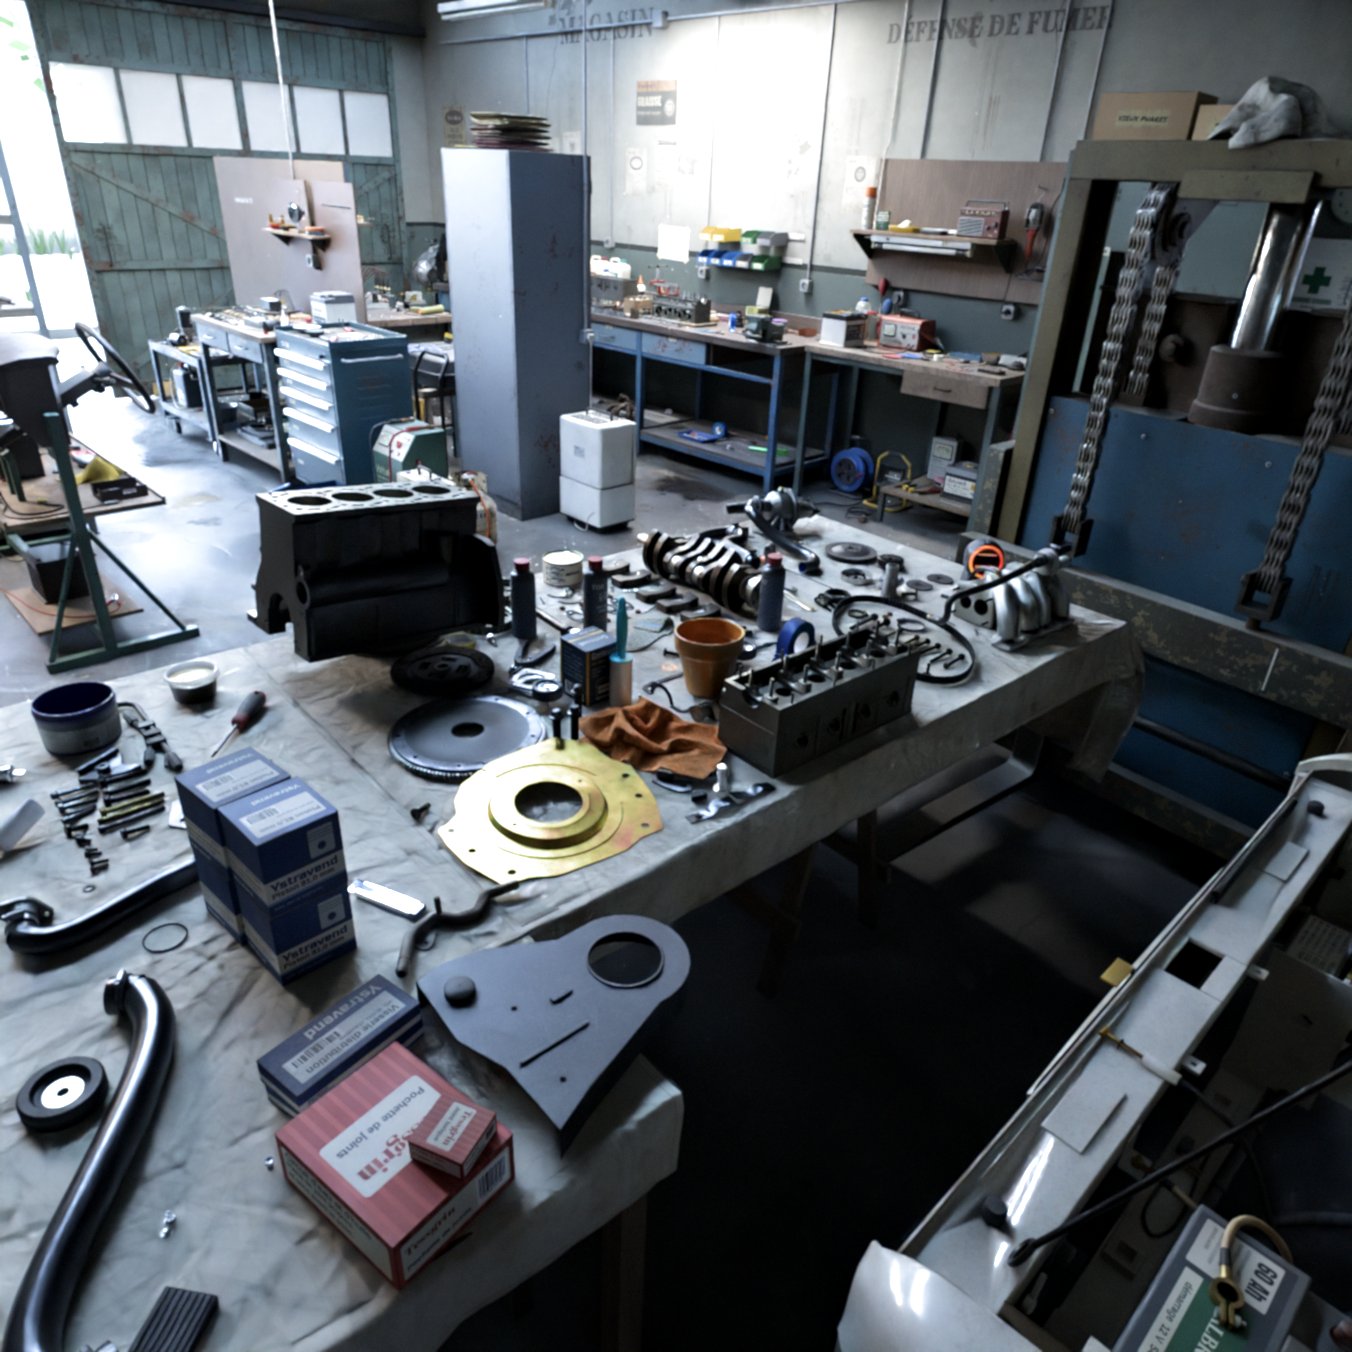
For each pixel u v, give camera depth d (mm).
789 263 6072
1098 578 2694
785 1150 1917
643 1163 1082
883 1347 889
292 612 1796
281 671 1978
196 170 7226
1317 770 1850
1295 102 2167
